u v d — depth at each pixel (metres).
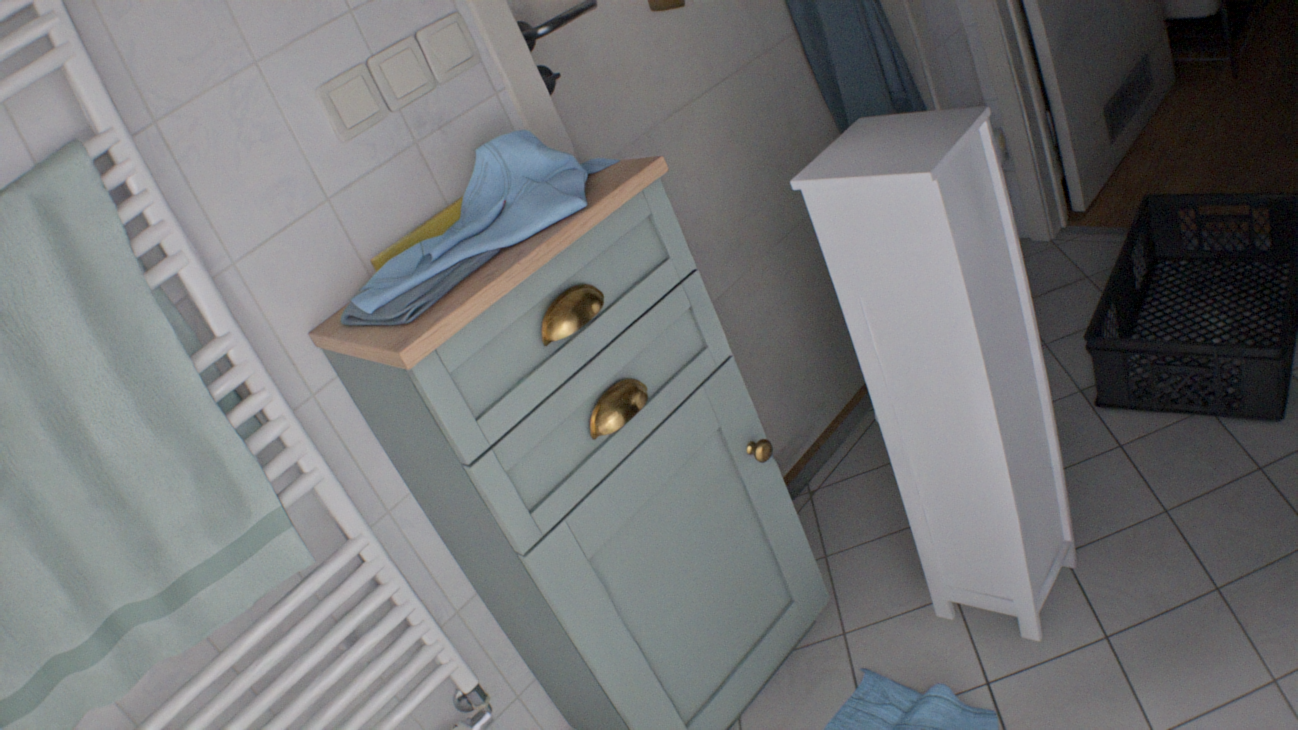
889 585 1.594
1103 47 2.385
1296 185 2.033
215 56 1.031
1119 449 1.611
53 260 0.837
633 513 1.199
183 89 1.010
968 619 1.452
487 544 1.159
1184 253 1.990
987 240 1.130
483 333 1.023
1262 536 1.289
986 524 1.284
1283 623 1.143
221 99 1.044
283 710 1.088
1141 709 1.161
